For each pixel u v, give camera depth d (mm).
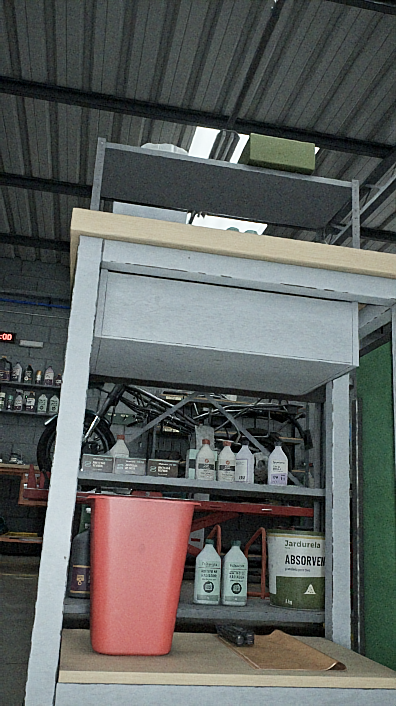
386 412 1323
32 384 7003
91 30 3991
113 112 4771
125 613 982
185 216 1098
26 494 4593
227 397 7452
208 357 1111
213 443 5178
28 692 840
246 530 7252
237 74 4263
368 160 5129
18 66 4352
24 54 4186
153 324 1052
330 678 920
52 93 4501
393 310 1131
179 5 3720
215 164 2763
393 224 6142
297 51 4015
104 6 3755
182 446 7355
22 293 7315
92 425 5059
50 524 899
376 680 932
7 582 3750
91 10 3835
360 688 926
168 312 1063
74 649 998
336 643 1233
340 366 1116
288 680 908
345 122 4726
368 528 1346
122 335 1037
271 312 1100
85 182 5772
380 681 932
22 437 7033
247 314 1090
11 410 6888
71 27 3931
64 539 897
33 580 3963
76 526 6904
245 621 2761
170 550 1011
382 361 1366
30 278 7513
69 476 921
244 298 1096
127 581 991
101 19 3854
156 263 1034
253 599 2724
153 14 3791
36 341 7340
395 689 935
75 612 2198
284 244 1071
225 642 1140
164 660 958
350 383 2622
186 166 2783
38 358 7294
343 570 1272
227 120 4728
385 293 1103
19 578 4034
